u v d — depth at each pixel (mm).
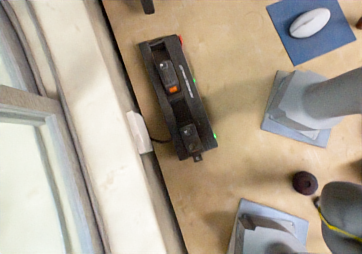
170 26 618
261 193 566
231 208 563
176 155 579
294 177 561
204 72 602
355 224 339
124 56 610
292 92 504
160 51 598
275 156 575
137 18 622
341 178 567
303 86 505
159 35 615
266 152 577
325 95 415
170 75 479
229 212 562
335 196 358
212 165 575
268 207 553
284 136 580
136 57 610
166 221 528
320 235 554
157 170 636
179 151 520
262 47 607
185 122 543
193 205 565
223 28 615
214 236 556
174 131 526
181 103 582
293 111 500
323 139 566
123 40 615
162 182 648
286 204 562
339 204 351
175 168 575
